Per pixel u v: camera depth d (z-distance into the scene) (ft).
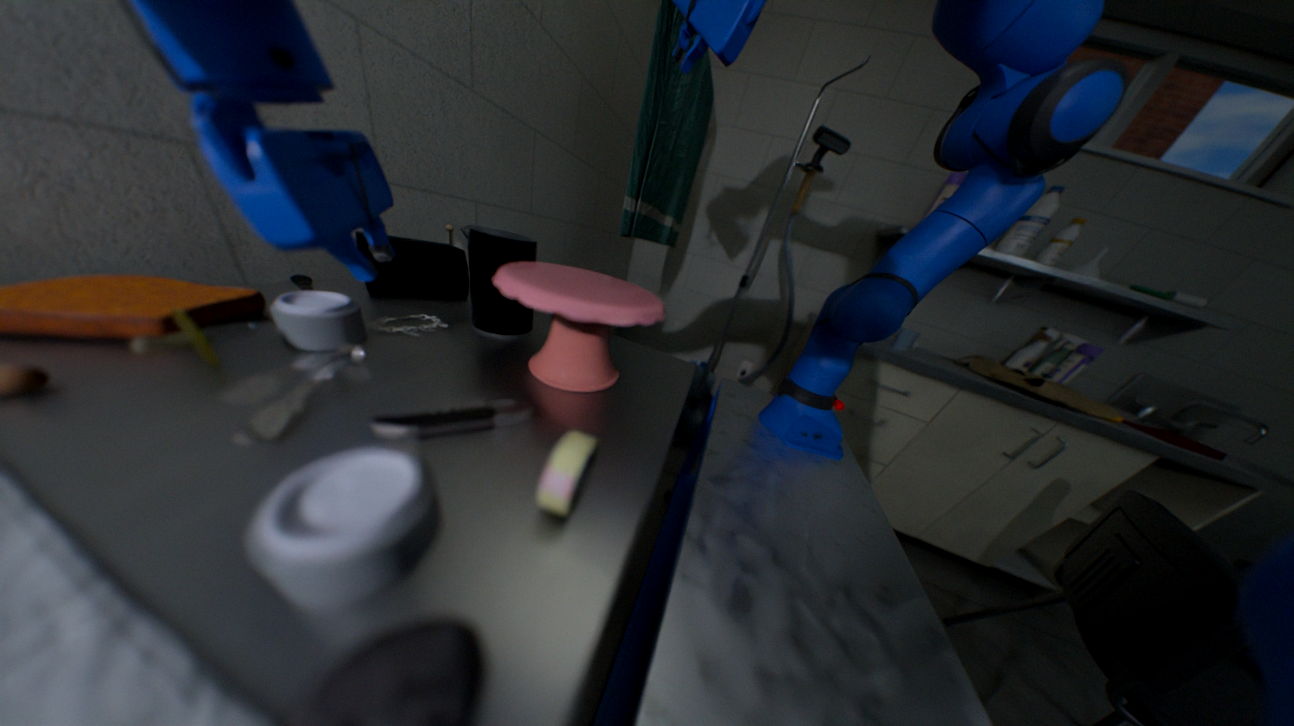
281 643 0.354
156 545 0.397
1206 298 3.428
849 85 3.752
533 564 0.520
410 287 1.388
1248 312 3.339
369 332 1.063
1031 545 4.423
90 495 0.421
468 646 0.321
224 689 0.304
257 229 0.610
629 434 0.927
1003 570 4.078
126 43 0.766
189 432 0.556
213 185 1.018
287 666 0.339
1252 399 3.629
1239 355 3.515
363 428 0.682
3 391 0.493
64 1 0.661
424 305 1.408
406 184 1.627
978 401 3.264
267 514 0.357
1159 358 3.811
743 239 4.928
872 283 1.633
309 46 0.638
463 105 1.753
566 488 0.534
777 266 4.933
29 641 0.282
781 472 1.857
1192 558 1.601
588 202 3.505
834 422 2.140
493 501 0.608
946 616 3.554
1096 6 0.987
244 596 0.381
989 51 1.148
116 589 0.341
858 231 4.377
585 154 3.095
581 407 0.991
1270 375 3.477
